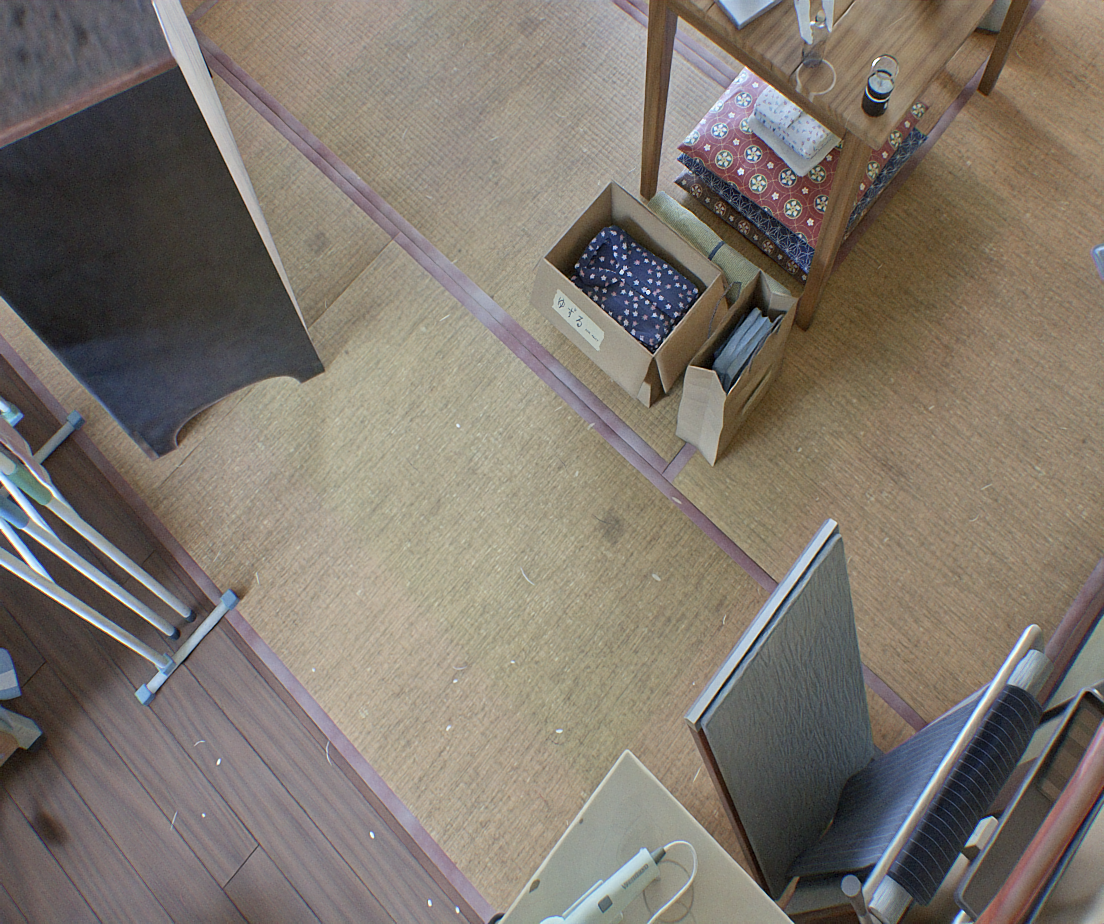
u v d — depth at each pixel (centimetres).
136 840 214.0
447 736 218.9
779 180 243.4
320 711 221.6
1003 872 114.4
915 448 236.9
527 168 268.3
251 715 222.0
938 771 125.6
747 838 170.4
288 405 247.3
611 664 222.8
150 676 225.8
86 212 177.3
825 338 247.6
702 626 224.7
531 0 287.6
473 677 223.0
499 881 208.4
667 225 233.0
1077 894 129.8
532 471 238.9
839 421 240.1
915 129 255.8
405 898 208.0
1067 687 206.4
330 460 242.0
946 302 249.6
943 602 224.3
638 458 238.8
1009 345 245.0
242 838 213.3
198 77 207.1
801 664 154.4
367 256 260.8
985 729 128.1
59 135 163.0
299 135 274.8
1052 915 133.0
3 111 158.5
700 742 143.4
